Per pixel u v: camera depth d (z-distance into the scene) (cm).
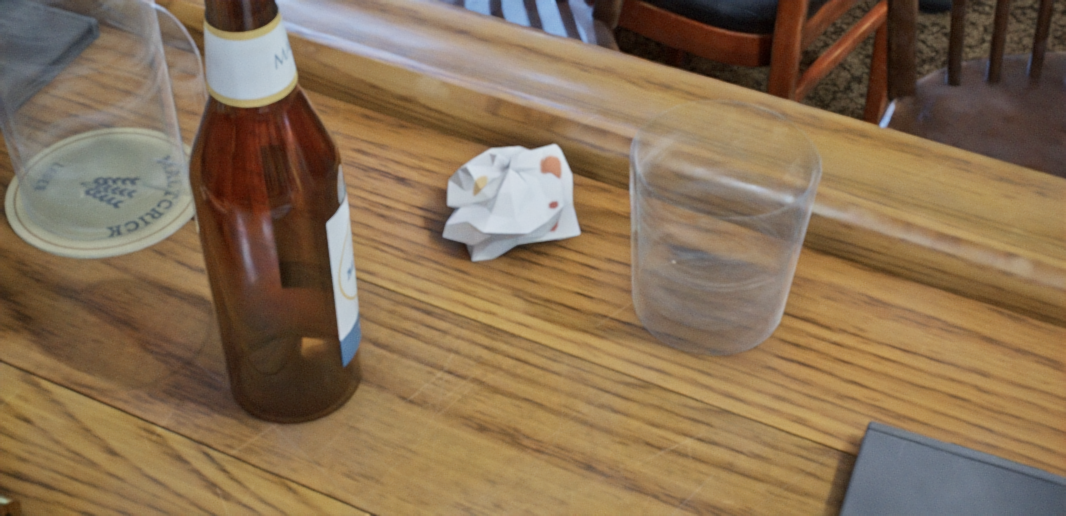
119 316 69.3
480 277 71.5
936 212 73.4
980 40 274.1
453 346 68.1
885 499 60.3
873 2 282.9
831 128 80.6
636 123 77.7
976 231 70.3
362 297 70.4
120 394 65.8
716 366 67.4
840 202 71.8
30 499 61.6
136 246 72.5
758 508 61.6
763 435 64.5
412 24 87.7
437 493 62.0
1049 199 76.6
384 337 68.5
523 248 73.0
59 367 67.0
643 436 64.3
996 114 134.3
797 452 63.8
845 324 69.4
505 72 83.7
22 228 73.4
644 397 66.0
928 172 78.2
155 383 66.3
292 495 61.9
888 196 74.9
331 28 85.5
